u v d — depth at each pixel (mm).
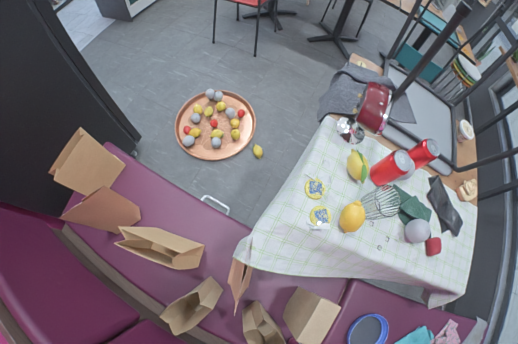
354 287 710
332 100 641
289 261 518
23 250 335
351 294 700
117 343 326
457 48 987
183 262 550
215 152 1347
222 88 1526
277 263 504
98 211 539
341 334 642
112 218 613
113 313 428
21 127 455
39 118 521
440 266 489
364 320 661
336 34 1760
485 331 611
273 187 1304
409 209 518
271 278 704
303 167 567
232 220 767
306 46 1782
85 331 289
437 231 527
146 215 737
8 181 452
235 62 1630
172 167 1290
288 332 638
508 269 762
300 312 542
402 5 1052
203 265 699
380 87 464
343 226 477
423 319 662
